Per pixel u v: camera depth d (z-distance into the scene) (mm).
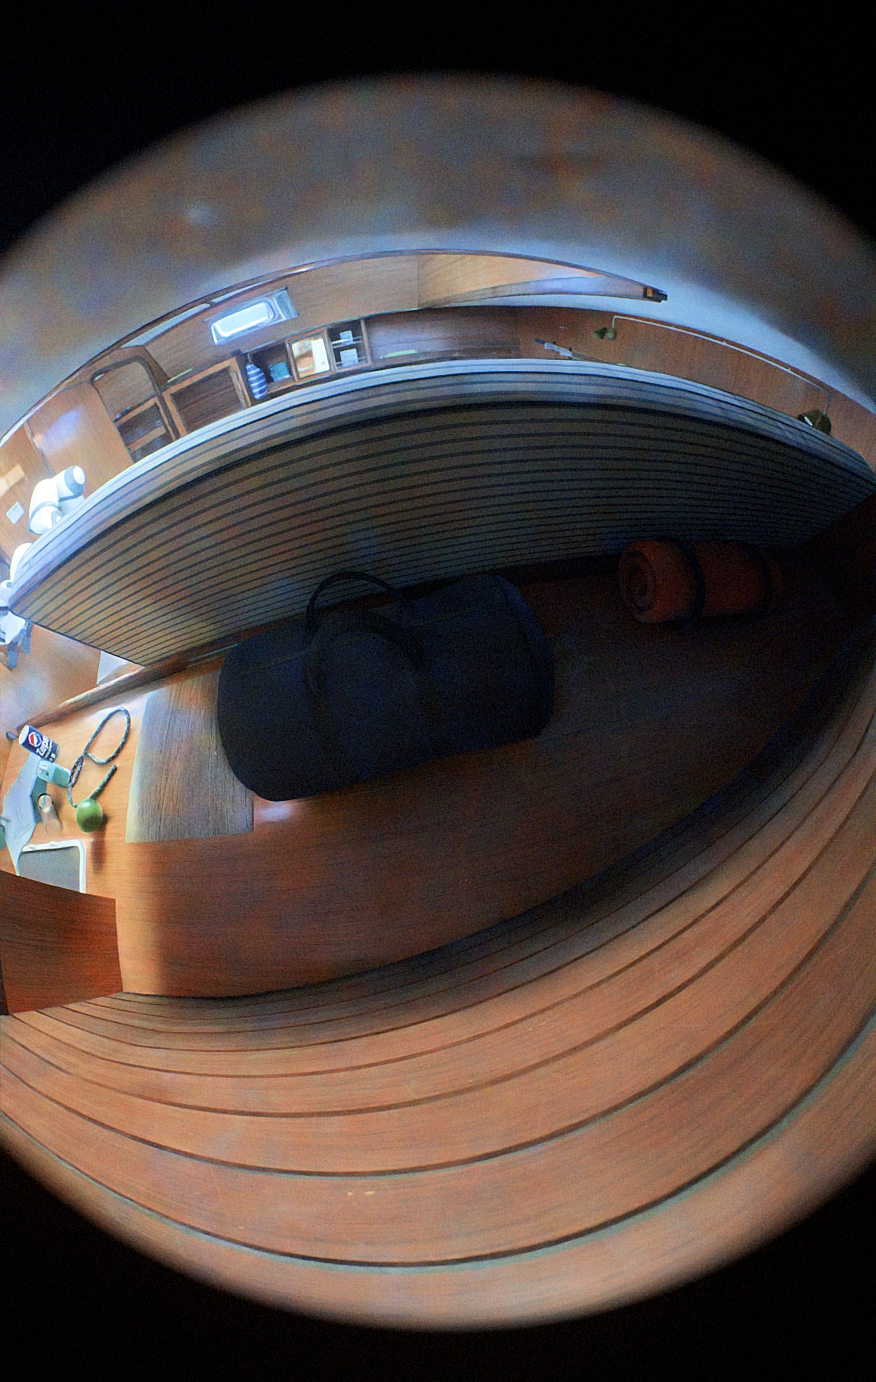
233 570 448
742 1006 79
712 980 109
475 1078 114
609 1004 138
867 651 369
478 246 140
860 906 71
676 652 574
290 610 618
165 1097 85
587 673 566
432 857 445
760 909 136
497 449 350
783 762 352
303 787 417
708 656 564
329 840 465
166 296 75
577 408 296
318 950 387
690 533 595
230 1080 126
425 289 1106
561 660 583
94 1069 85
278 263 105
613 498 469
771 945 101
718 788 444
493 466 379
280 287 1043
